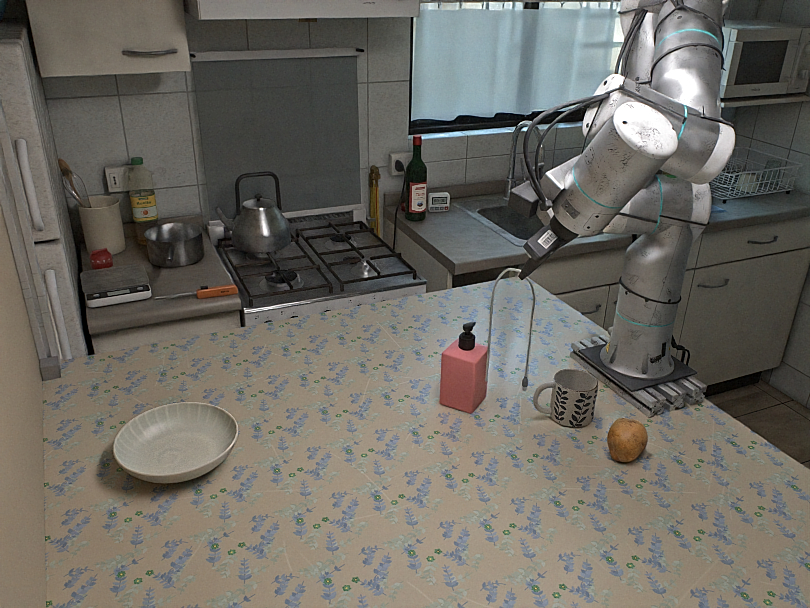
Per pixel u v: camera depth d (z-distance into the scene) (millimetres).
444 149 2713
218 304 1950
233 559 1119
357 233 2551
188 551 1132
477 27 15693
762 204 2818
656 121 978
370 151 2593
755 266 2859
